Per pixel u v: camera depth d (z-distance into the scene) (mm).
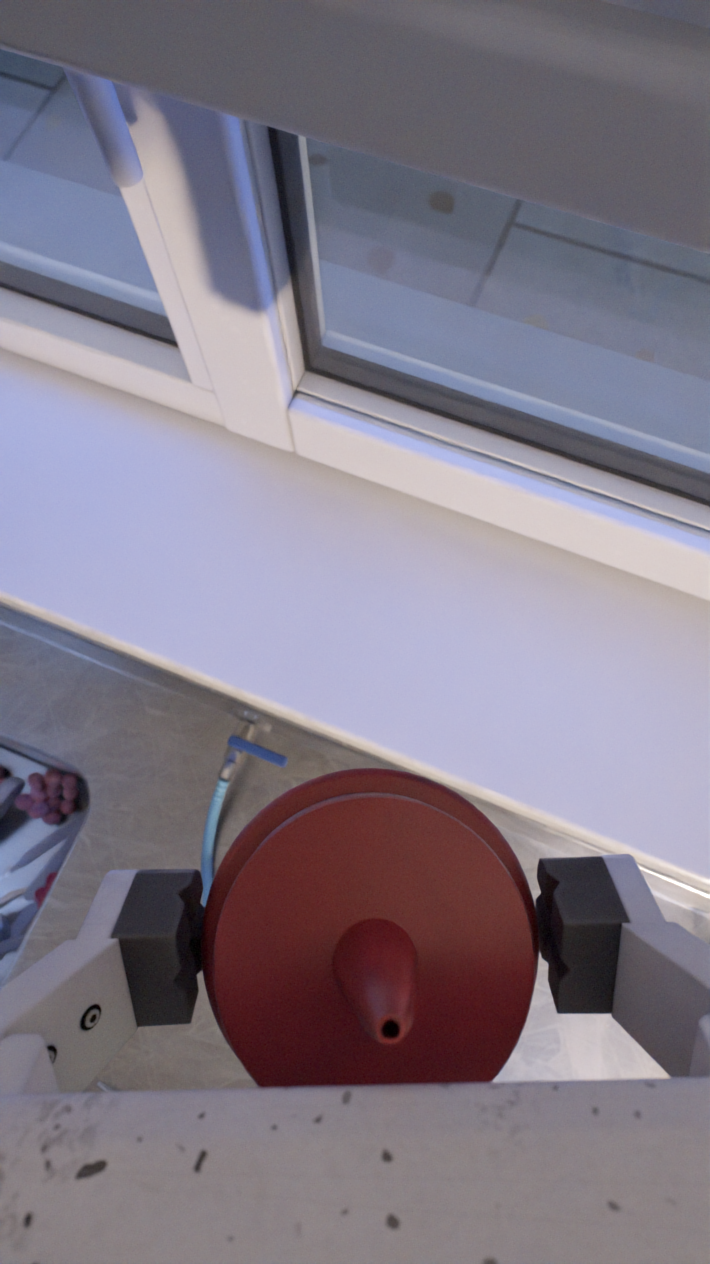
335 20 107
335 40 109
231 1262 65
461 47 103
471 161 118
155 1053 785
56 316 663
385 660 612
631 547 551
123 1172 72
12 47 133
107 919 116
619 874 120
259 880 113
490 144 114
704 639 609
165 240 450
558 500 540
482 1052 109
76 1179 72
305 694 605
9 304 668
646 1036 112
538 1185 70
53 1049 105
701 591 567
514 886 114
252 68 118
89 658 916
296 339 540
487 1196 69
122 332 656
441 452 554
